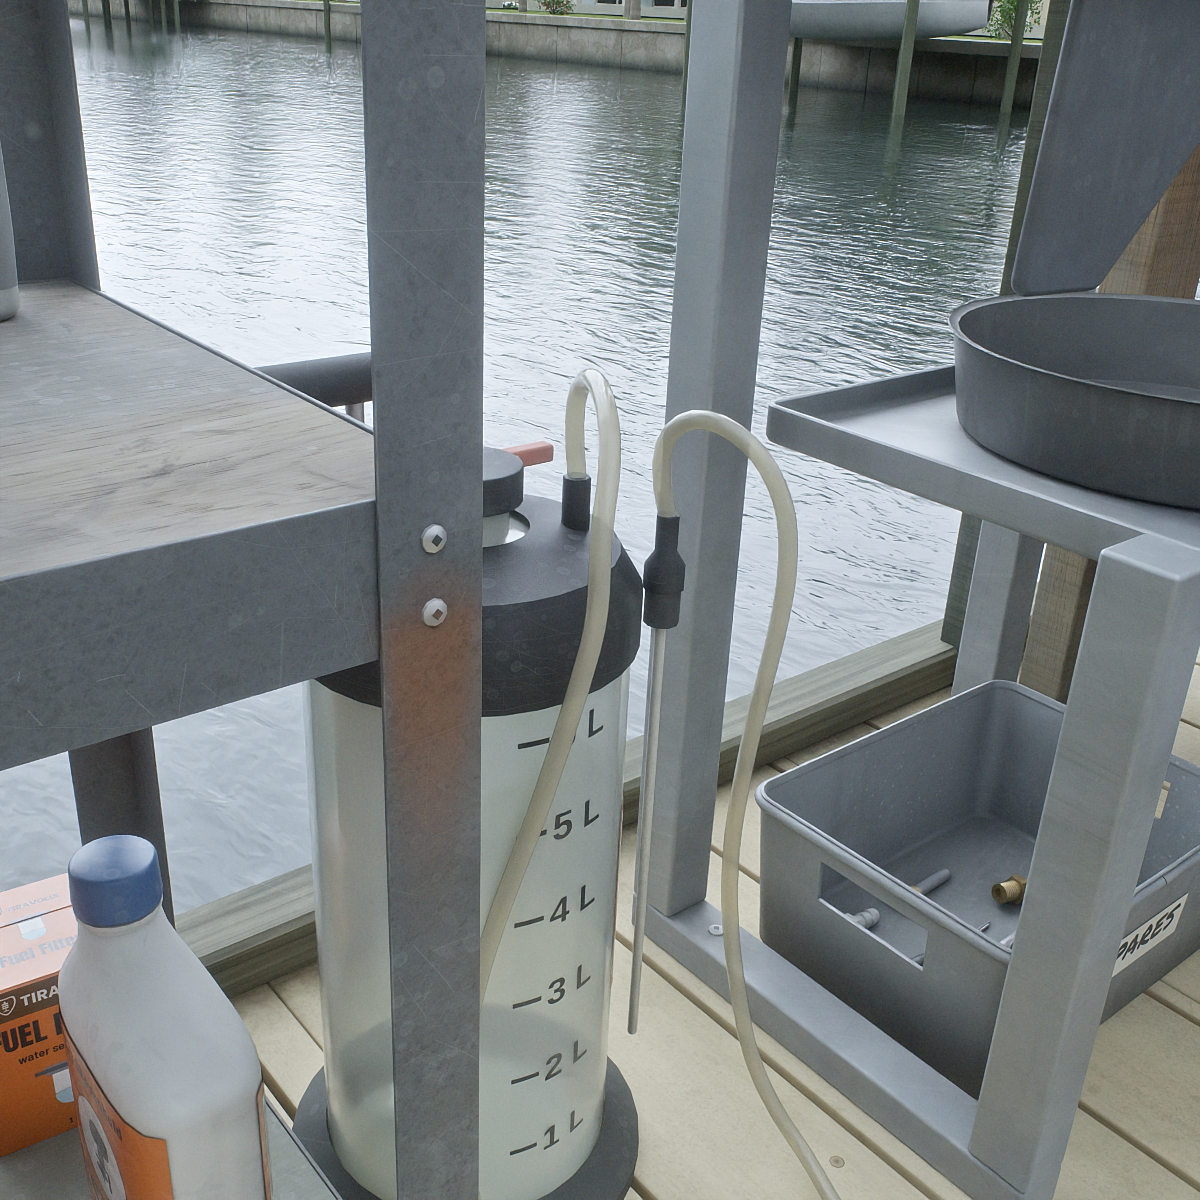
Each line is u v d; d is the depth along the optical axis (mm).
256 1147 512
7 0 569
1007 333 899
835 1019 850
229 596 349
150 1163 487
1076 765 633
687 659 849
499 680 562
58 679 326
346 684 576
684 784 892
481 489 388
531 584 575
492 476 590
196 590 342
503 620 559
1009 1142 726
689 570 825
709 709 880
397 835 416
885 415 849
